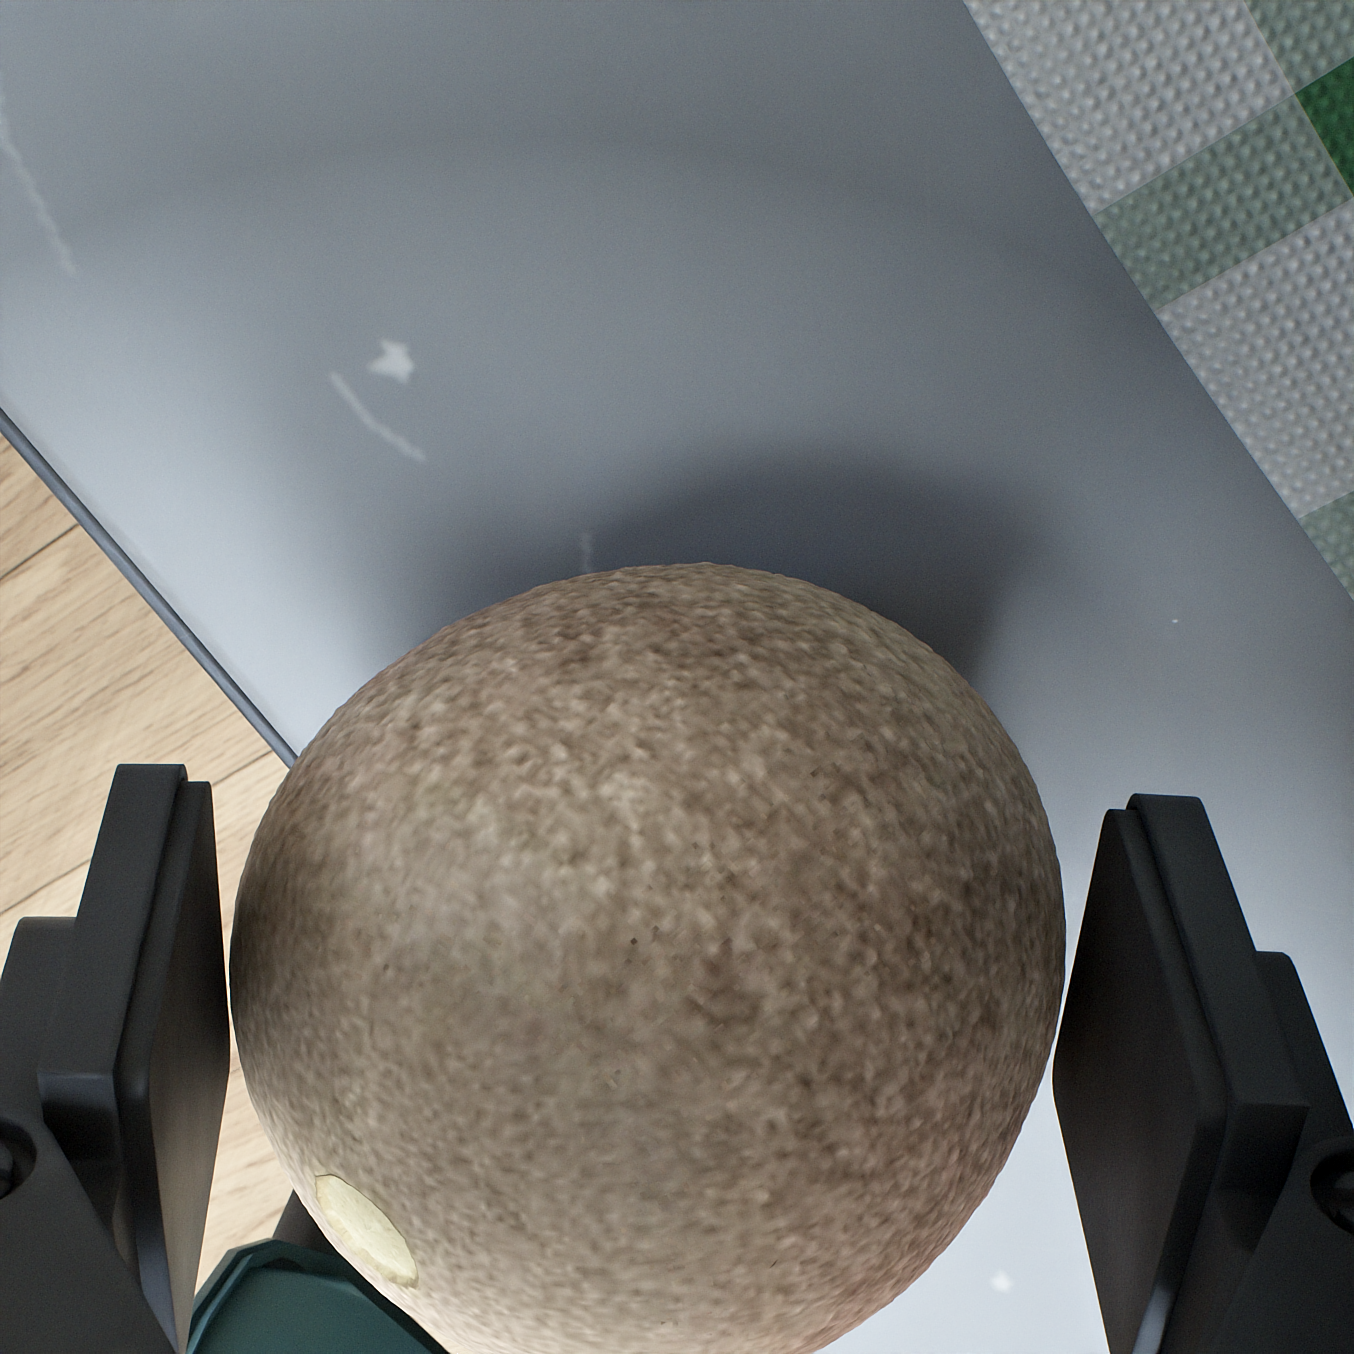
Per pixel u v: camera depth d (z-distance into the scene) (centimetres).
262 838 18.8
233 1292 43.5
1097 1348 27.3
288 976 18.1
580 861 16.7
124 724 110.1
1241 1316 14.4
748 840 16.8
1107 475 20.0
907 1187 17.9
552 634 17.9
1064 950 19.4
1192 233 18.2
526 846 16.8
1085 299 18.9
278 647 22.7
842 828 17.1
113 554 22.3
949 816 17.7
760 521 20.9
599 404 20.4
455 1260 18.3
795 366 19.8
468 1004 17.0
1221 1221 15.8
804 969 16.9
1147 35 17.1
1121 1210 17.8
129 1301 14.3
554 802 16.9
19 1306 14.2
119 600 105.4
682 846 16.7
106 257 20.1
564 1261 17.8
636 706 17.2
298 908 18.0
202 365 20.7
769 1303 18.1
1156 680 21.3
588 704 17.2
